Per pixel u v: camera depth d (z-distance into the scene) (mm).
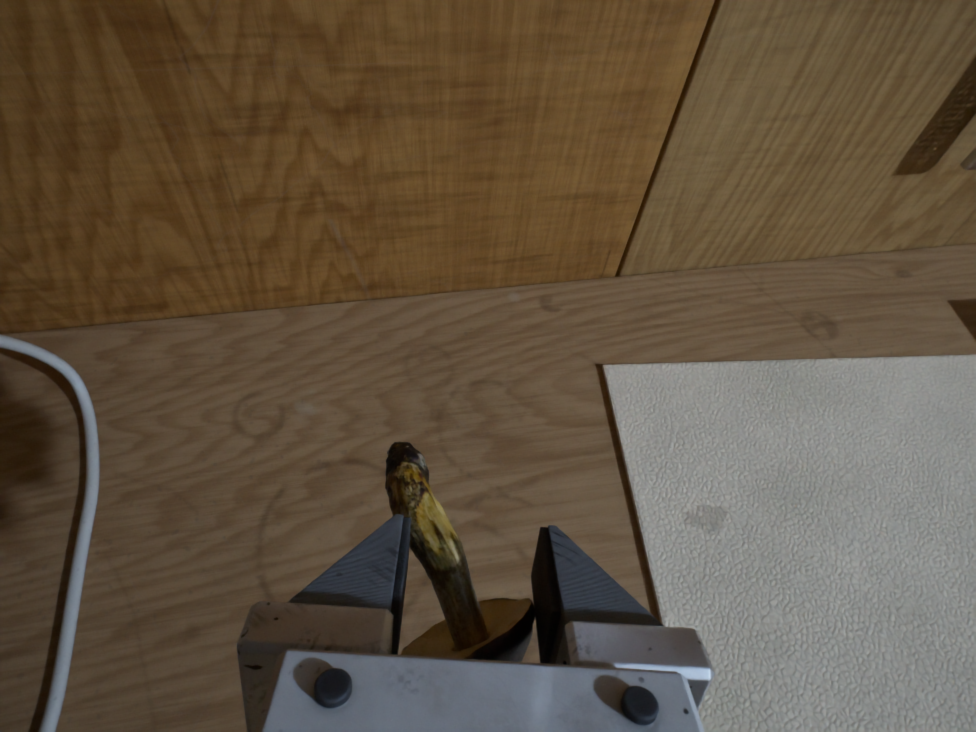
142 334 439
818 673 335
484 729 97
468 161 383
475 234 435
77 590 335
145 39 293
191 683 318
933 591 364
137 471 381
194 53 302
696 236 478
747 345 467
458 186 398
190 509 370
